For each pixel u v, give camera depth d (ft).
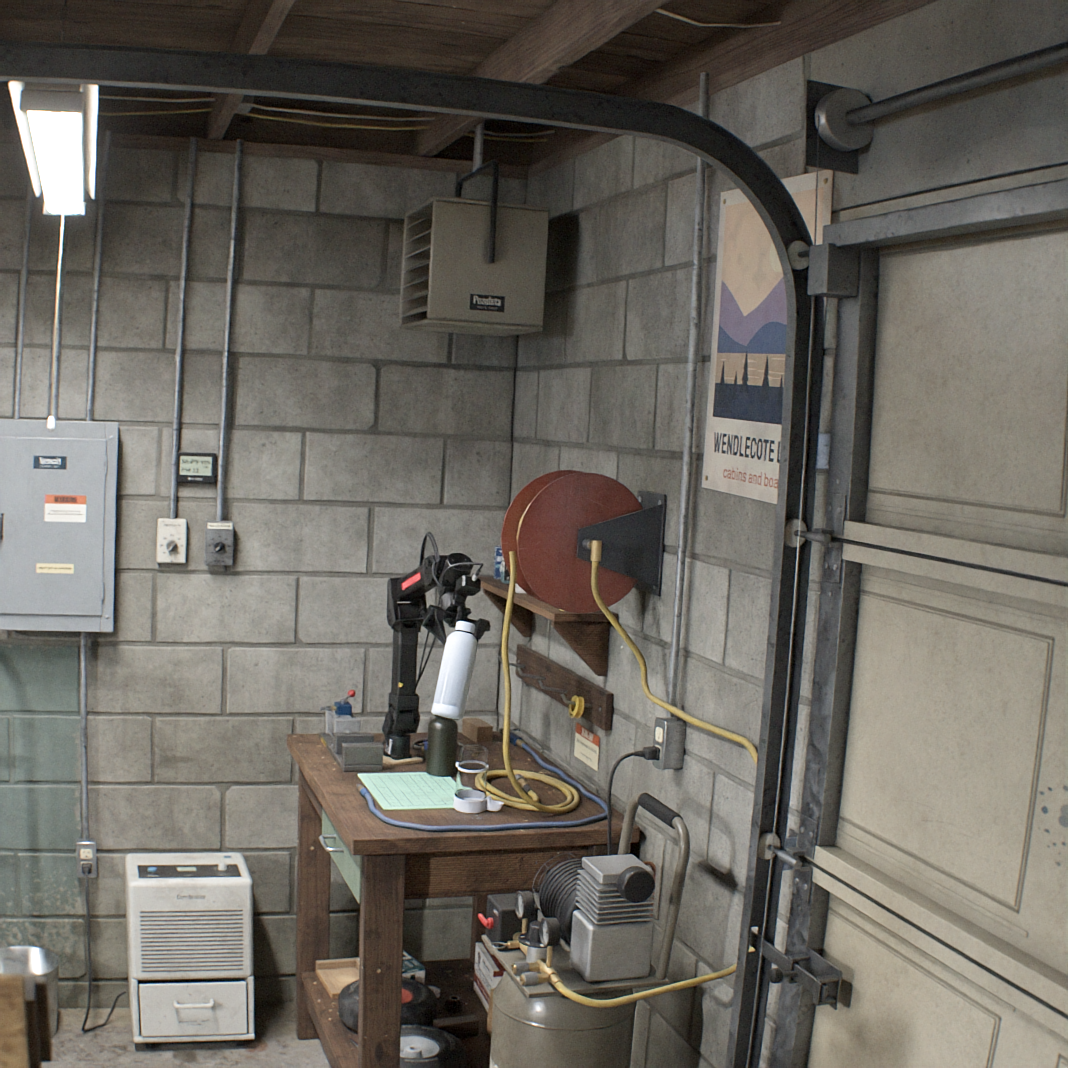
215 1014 11.536
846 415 6.938
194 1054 11.480
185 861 11.863
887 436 6.745
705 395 8.962
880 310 6.808
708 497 8.895
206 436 12.037
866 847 6.805
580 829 9.510
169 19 9.390
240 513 12.203
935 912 6.047
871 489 6.901
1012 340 5.762
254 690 12.405
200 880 11.420
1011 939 5.617
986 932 5.771
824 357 7.500
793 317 7.098
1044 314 5.542
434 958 13.226
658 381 9.741
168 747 12.206
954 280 6.181
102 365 11.677
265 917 12.650
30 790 11.837
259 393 12.145
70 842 11.996
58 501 11.285
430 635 12.878
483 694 13.100
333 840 10.128
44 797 11.883
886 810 6.642
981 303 5.980
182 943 11.390
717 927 8.555
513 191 12.678
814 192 7.564
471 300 10.911
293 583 12.419
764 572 8.172
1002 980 5.478
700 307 9.082
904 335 6.597
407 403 12.580
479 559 12.949
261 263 12.024
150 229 11.679
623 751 10.171
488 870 9.513
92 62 5.923
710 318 8.899
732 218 8.566
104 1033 11.684
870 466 6.896
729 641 8.557
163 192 11.676
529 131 13.139
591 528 9.388
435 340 12.599
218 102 10.901
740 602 8.428
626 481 10.238
